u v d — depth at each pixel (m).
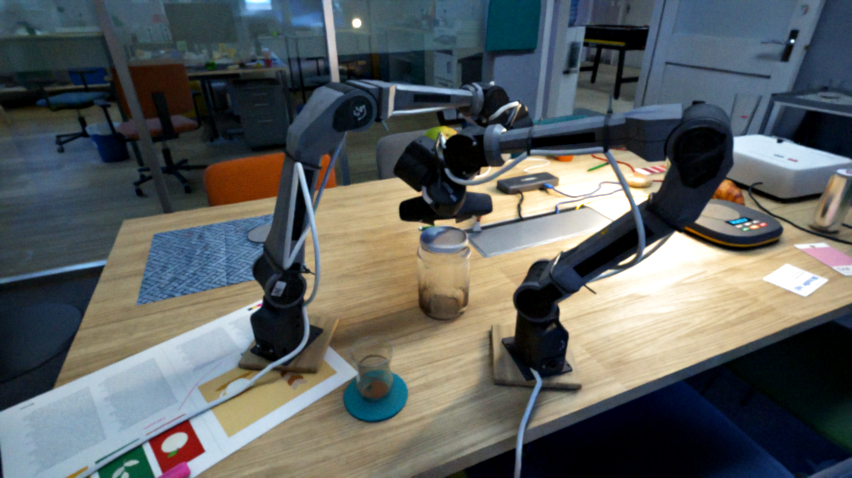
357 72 7.556
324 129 0.608
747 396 1.521
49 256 2.534
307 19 6.465
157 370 0.716
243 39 6.655
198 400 0.661
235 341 0.773
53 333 1.905
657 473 0.850
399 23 6.448
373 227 1.154
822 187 1.254
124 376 0.706
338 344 0.764
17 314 2.026
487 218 1.191
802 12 2.260
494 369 0.689
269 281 0.652
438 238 0.762
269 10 6.998
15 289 2.250
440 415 0.631
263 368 0.709
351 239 1.098
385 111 0.644
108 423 0.628
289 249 0.635
